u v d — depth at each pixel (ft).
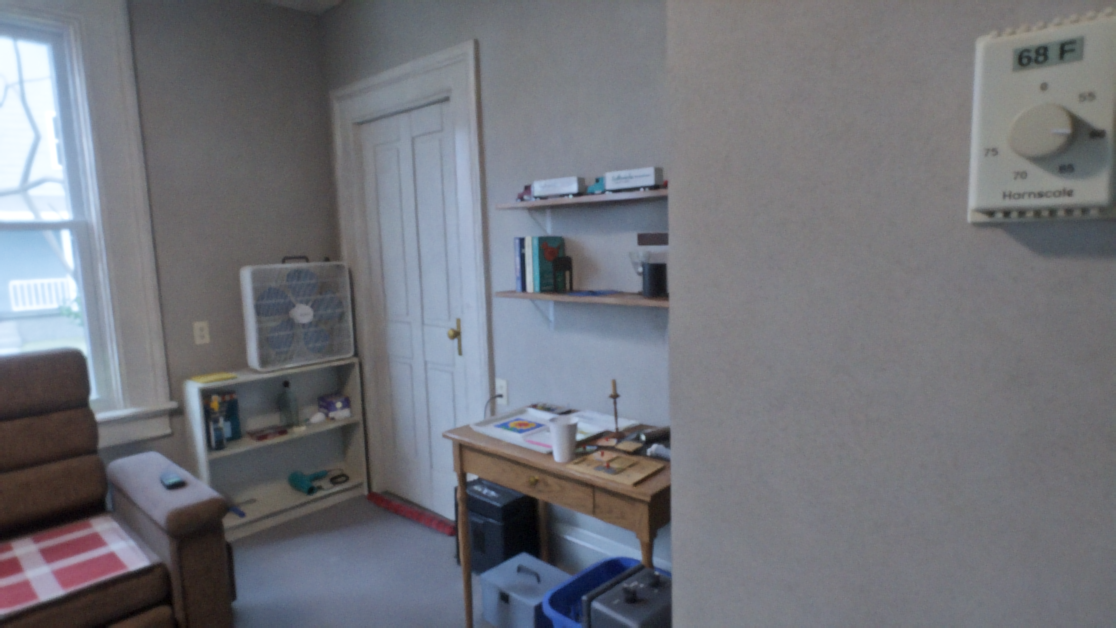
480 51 8.458
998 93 1.327
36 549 6.284
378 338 11.193
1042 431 1.410
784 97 1.714
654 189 6.564
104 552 6.176
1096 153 1.233
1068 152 1.261
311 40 11.064
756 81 1.761
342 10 10.624
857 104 1.592
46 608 5.421
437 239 9.742
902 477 1.618
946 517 1.560
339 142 11.030
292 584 8.528
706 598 2.066
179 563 6.136
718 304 1.918
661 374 7.057
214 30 9.905
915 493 1.602
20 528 6.989
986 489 1.495
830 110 1.638
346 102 10.762
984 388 1.475
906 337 1.576
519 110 8.090
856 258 1.635
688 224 1.957
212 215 10.043
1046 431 1.405
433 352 10.119
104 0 8.798
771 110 1.742
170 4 9.439
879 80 1.552
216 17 9.915
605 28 7.049
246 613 7.885
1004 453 1.463
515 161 8.242
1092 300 1.327
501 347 8.838
